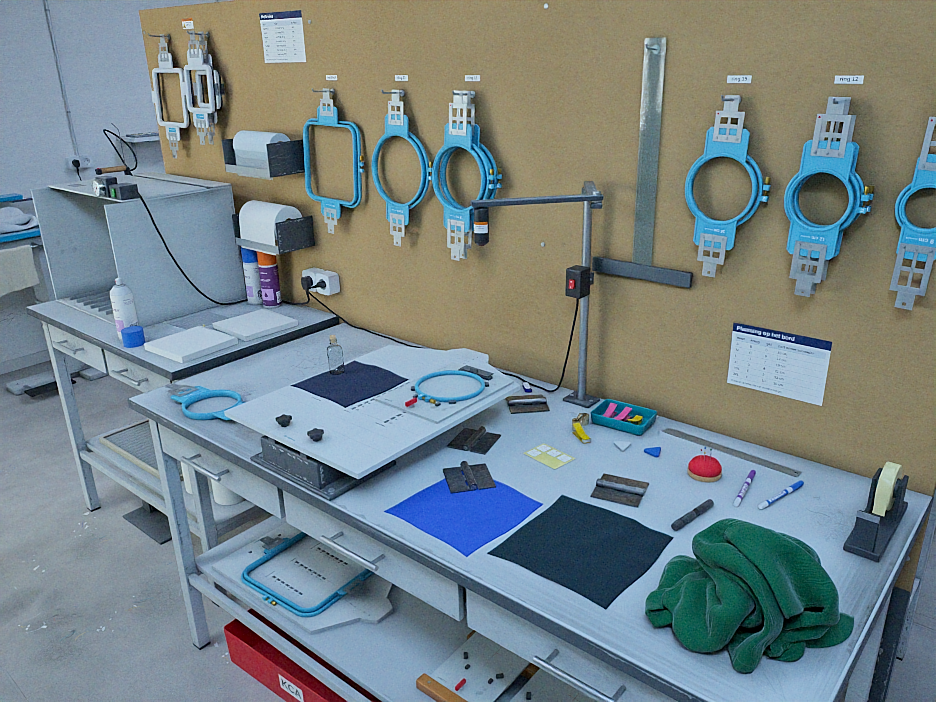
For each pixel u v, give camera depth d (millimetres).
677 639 1186
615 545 1409
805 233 1486
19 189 4375
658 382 1884
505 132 1959
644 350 1883
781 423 1708
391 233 2279
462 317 2255
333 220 2506
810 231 1479
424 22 2023
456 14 1949
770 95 1519
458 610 1440
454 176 2114
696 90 1611
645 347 1878
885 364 1528
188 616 2345
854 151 1424
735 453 1722
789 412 1688
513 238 2044
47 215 2771
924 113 1360
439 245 2229
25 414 3987
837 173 1421
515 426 1872
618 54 1699
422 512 1526
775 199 1572
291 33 2370
